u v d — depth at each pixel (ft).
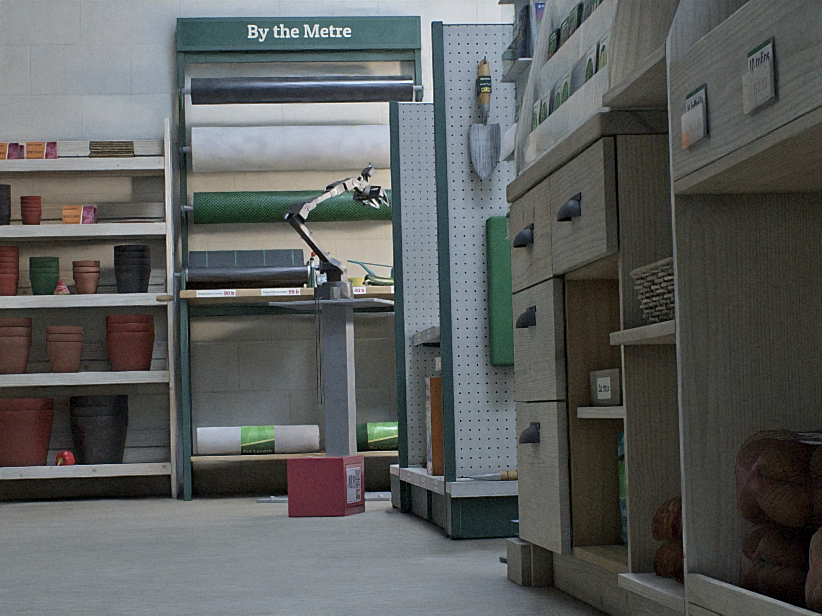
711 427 7.960
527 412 11.958
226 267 26.810
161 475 28.630
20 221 28.516
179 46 28.721
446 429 17.264
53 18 28.833
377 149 28.294
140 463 27.124
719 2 8.058
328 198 28.292
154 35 28.963
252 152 28.122
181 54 28.783
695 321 7.977
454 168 17.422
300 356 28.919
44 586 13.356
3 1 28.775
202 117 28.967
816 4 6.044
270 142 28.144
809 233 8.043
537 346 11.523
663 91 9.004
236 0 29.109
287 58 28.948
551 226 10.945
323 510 21.308
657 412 9.398
